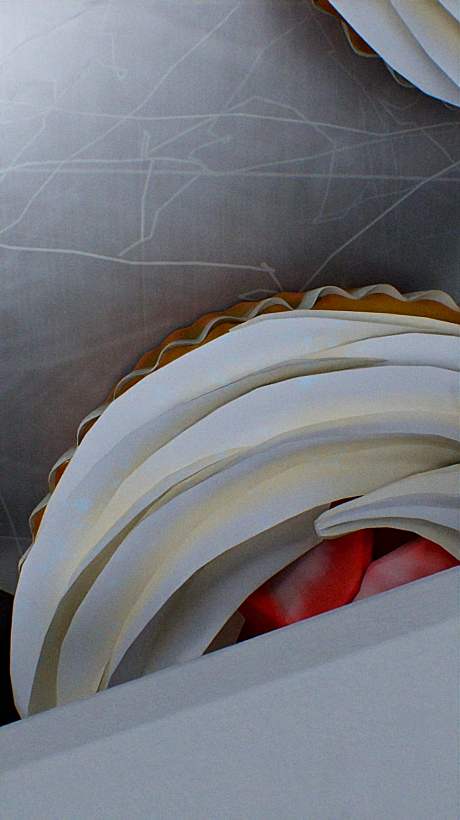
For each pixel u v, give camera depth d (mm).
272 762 52
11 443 133
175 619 96
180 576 92
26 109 123
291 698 55
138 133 126
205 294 132
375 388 95
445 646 53
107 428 101
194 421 97
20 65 122
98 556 96
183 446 96
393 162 131
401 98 129
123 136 125
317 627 60
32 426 133
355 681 54
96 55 123
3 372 131
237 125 127
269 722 54
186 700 58
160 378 100
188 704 58
